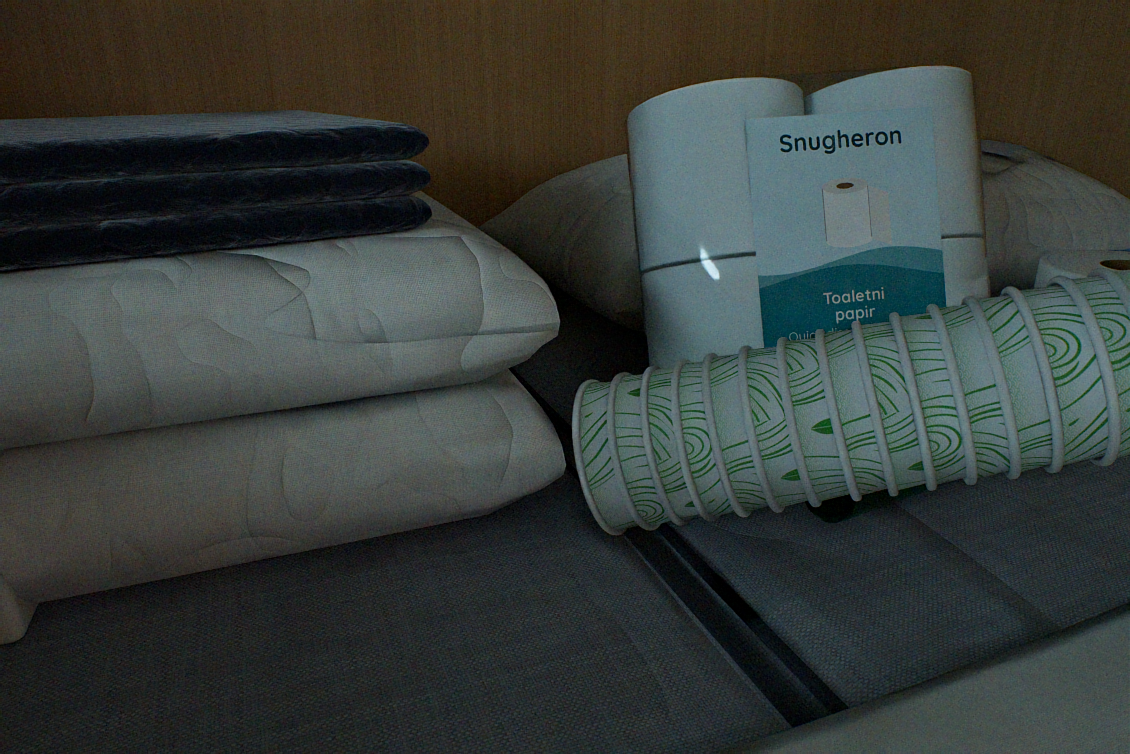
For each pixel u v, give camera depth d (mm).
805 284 431
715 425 339
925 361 313
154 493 313
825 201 430
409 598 338
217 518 320
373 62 889
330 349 314
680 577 391
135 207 308
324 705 280
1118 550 366
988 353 302
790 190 428
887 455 317
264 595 339
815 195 430
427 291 326
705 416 341
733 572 370
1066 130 920
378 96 903
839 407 321
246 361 305
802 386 330
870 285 435
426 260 332
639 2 979
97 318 289
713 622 364
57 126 403
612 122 1019
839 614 334
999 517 395
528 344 346
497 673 297
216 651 306
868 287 435
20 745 263
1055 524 388
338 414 349
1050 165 717
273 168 332
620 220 618
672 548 404
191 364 299
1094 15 872
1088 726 242
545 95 974
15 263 296
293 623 322
